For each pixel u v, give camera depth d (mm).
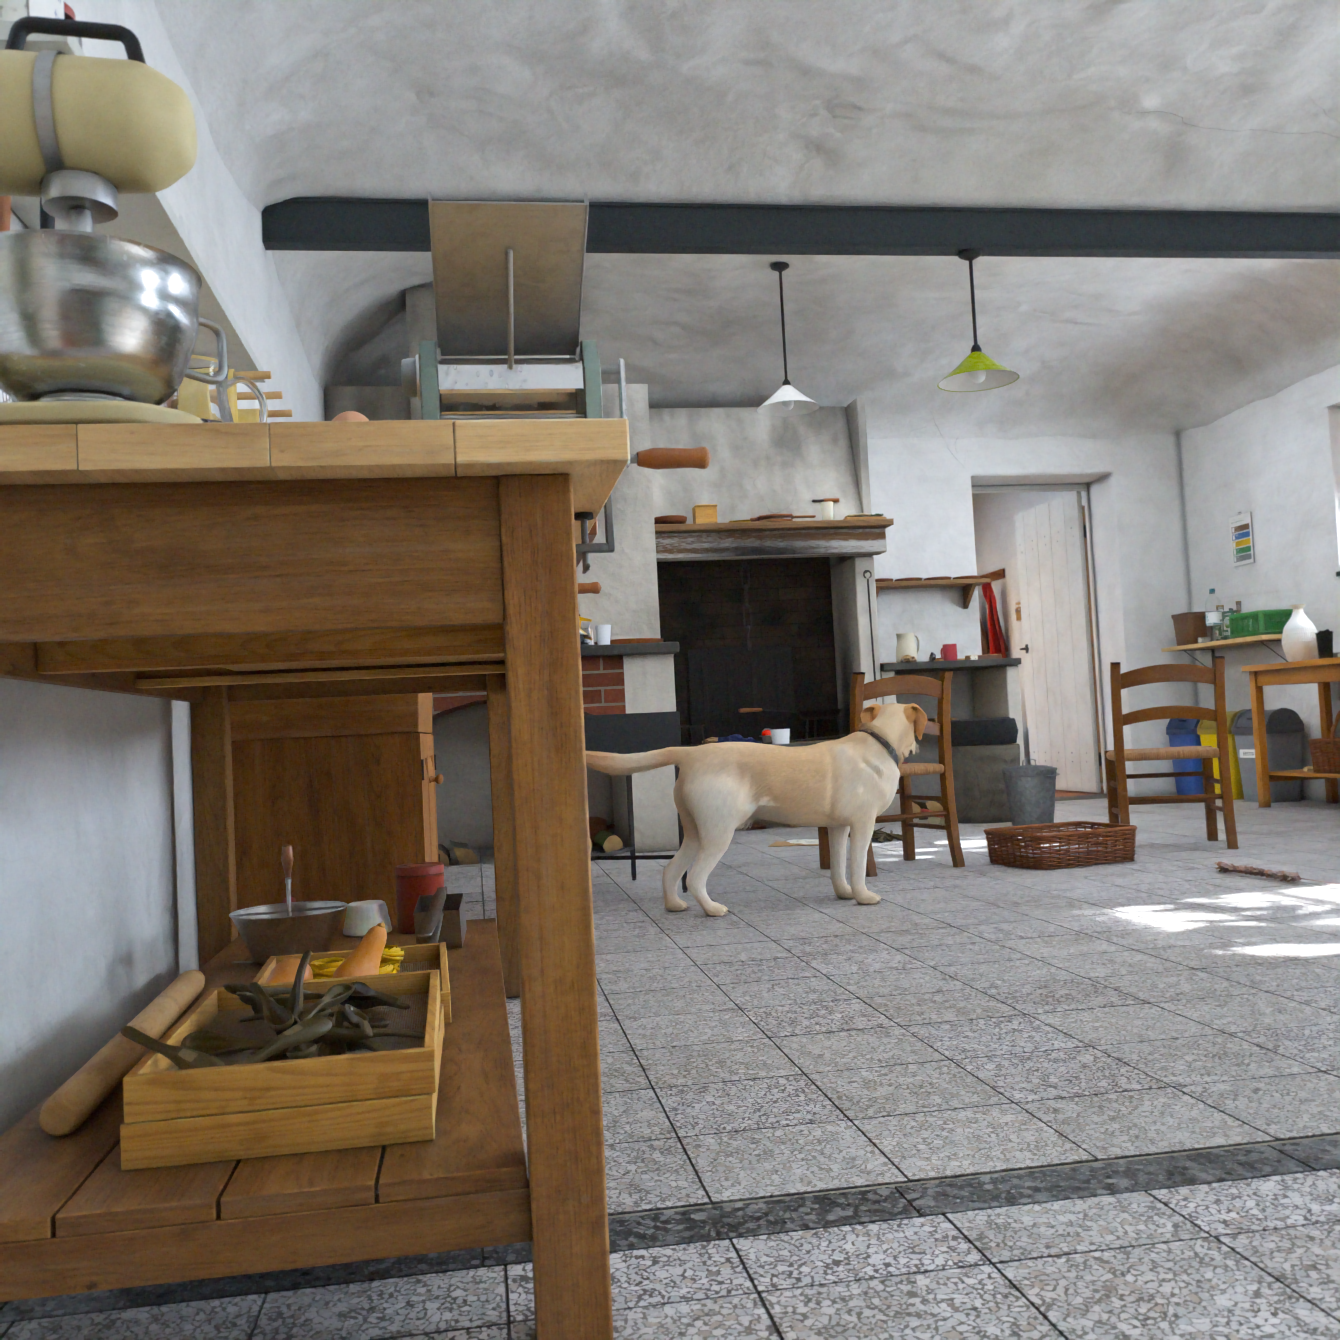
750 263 6021
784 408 6000
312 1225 1143
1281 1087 1847
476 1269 1357
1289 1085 1855
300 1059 1259
